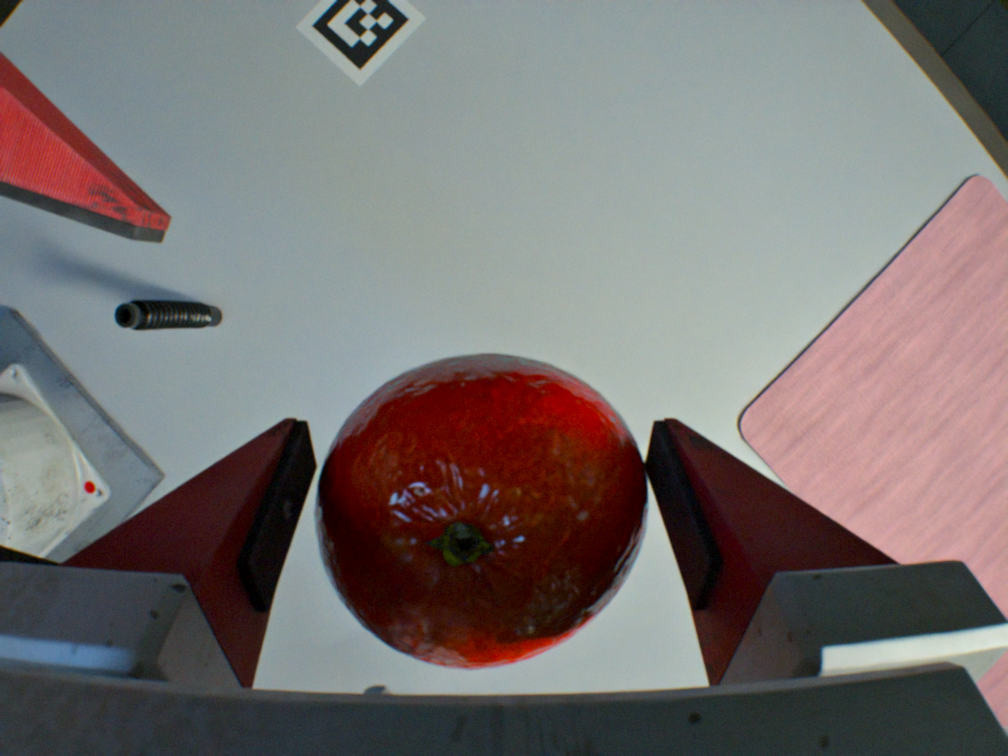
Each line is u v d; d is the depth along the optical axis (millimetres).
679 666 422
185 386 406
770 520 74
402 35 381
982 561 409
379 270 397
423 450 83
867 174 385
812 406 399
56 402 399
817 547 68
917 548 408
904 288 390
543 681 424
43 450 369
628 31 379
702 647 81
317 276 398
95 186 63
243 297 400
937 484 403
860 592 57
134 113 388
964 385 396
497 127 386
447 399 87
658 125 385
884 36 375
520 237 393
